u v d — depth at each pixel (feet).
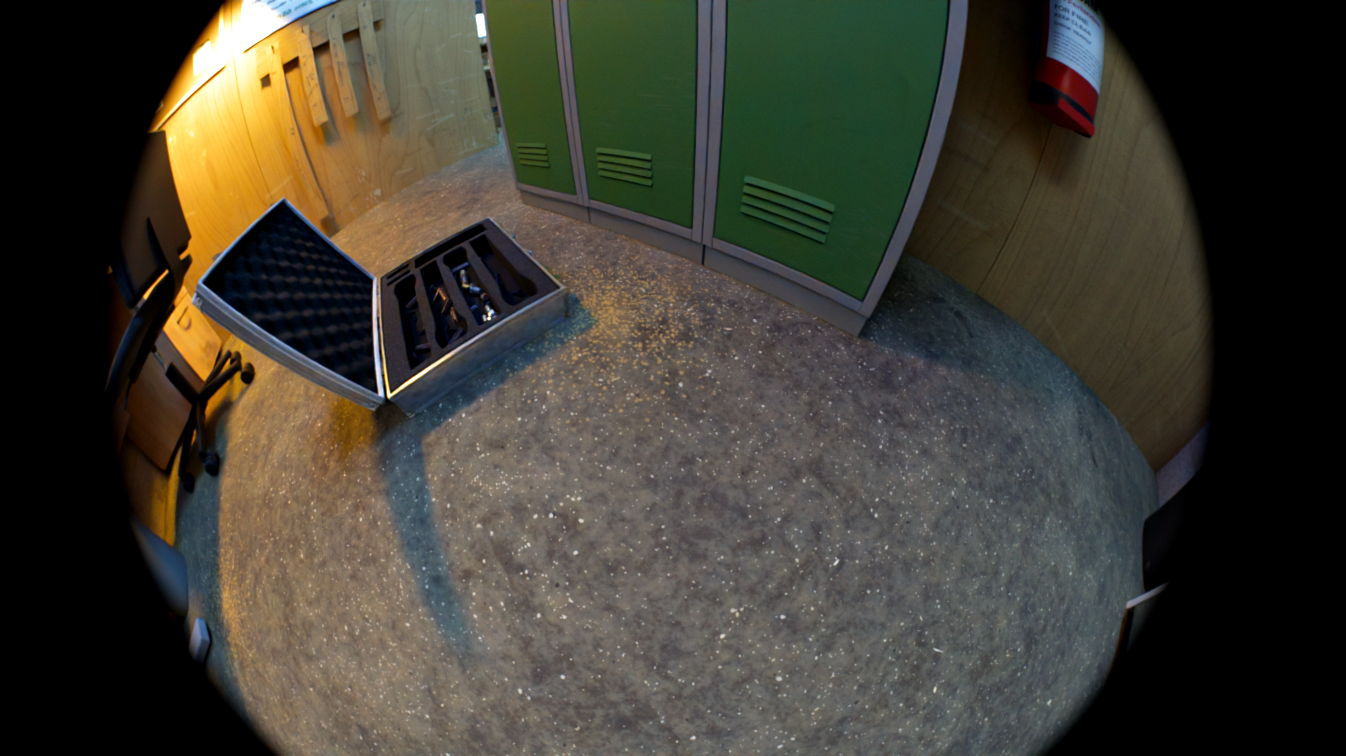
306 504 0.827
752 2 0.699
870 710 0.434
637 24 0.993
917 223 1.896
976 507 0.839
